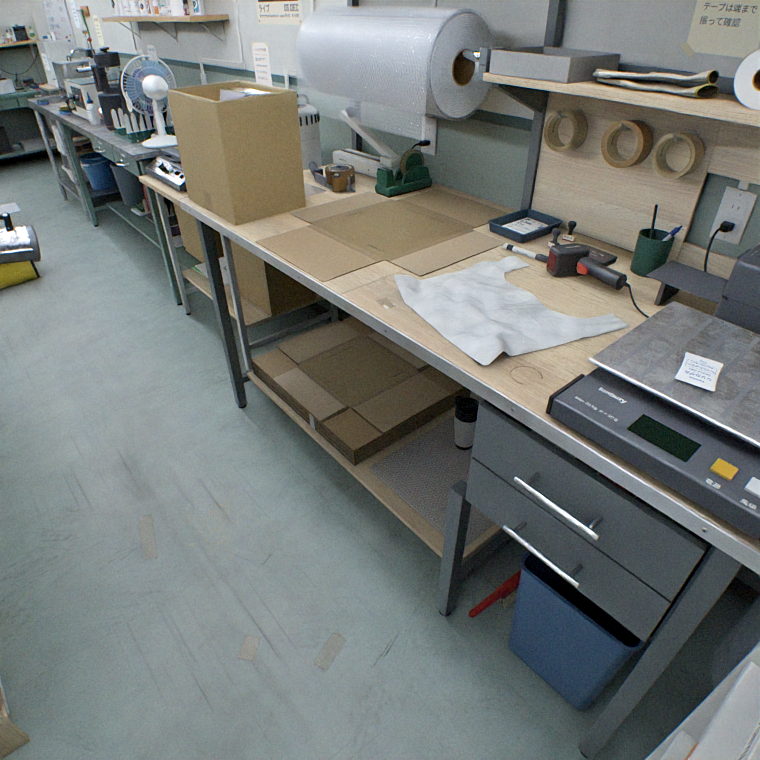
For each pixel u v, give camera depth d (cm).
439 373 204.3
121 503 184.0
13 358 257.8
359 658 140.8
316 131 203.8
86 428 215.7
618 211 133.6
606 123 126.6
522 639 133.6
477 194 171.5
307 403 188.5
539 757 120.9
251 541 171.4
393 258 131.4
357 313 113.7
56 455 203.1
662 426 74.6
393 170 179.0
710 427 74.4
